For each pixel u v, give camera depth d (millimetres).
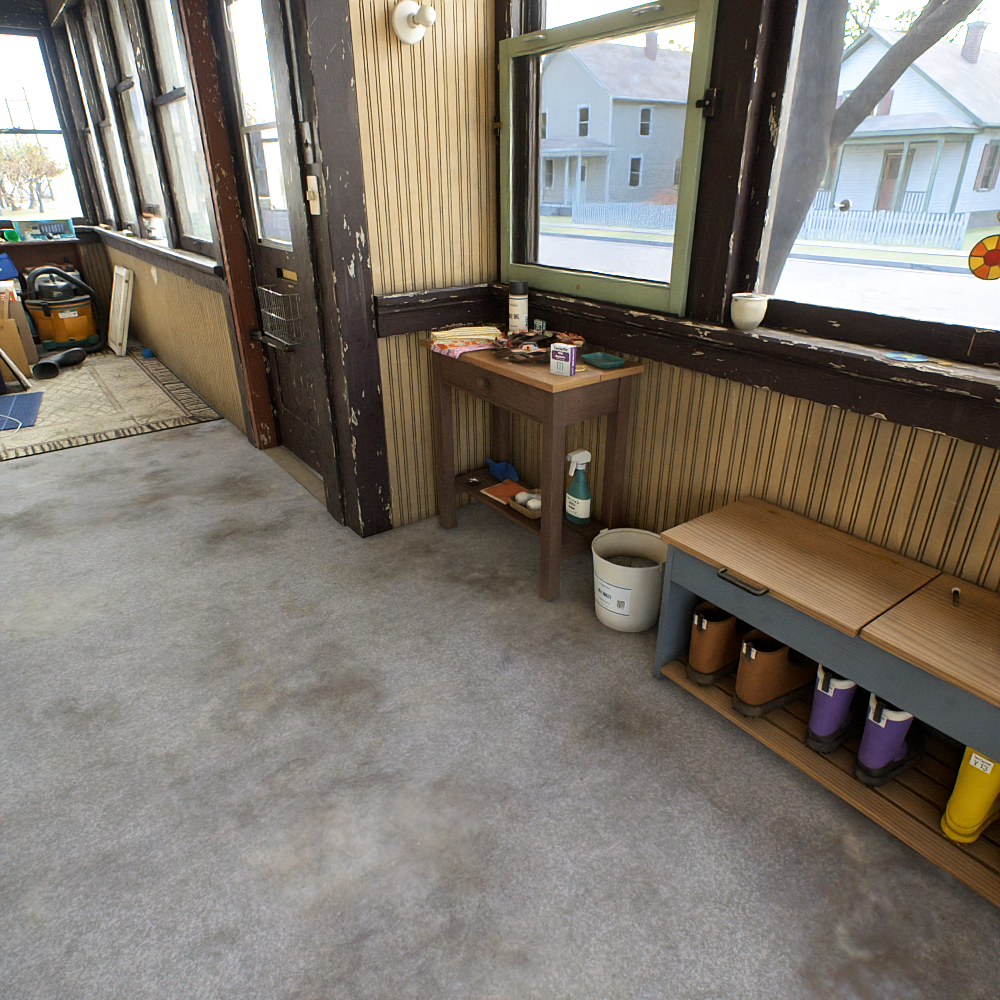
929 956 1227
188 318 4170
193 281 3741
